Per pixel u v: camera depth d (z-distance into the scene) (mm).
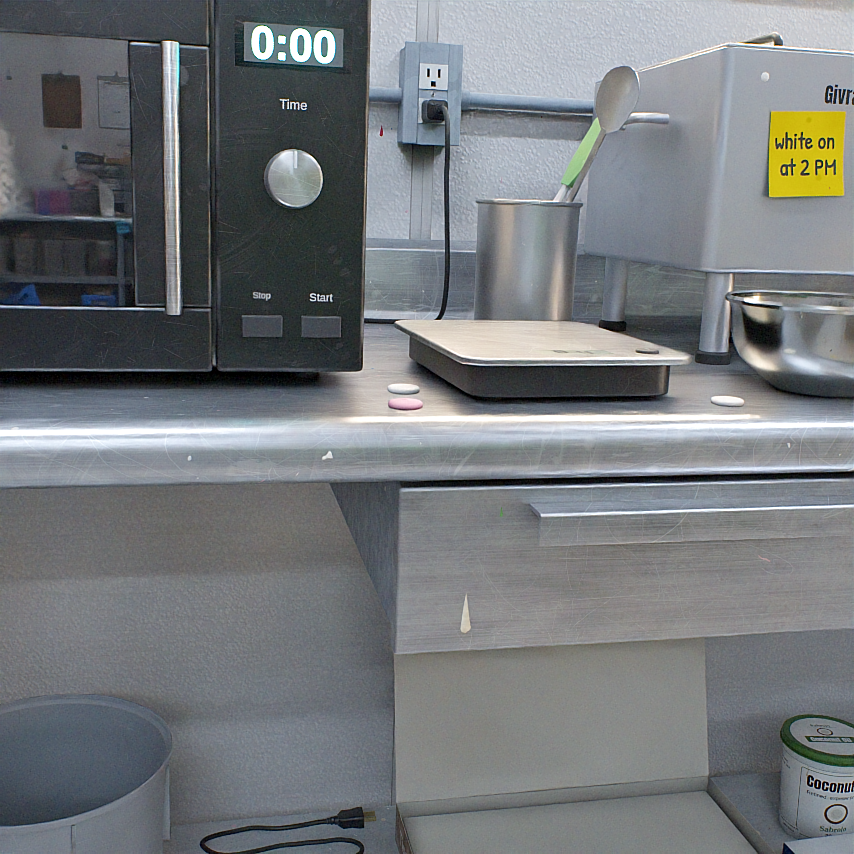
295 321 767
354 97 741
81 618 1306
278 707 1389
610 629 763
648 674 1370
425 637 733
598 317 1317
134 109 712
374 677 1409
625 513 717
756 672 1539
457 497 715
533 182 1306
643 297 1326
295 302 764
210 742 1379
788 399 820
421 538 716
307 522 1341
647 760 1365
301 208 750
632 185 1109
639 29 1292
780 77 924
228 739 1384
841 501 762
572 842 1250
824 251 970
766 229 953
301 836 1300
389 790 1452
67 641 1308
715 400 785
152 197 726
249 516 1323
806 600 794
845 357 787
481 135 1279
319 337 770
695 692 1383
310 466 676
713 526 733
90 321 736
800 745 1304
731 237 948
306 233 754
